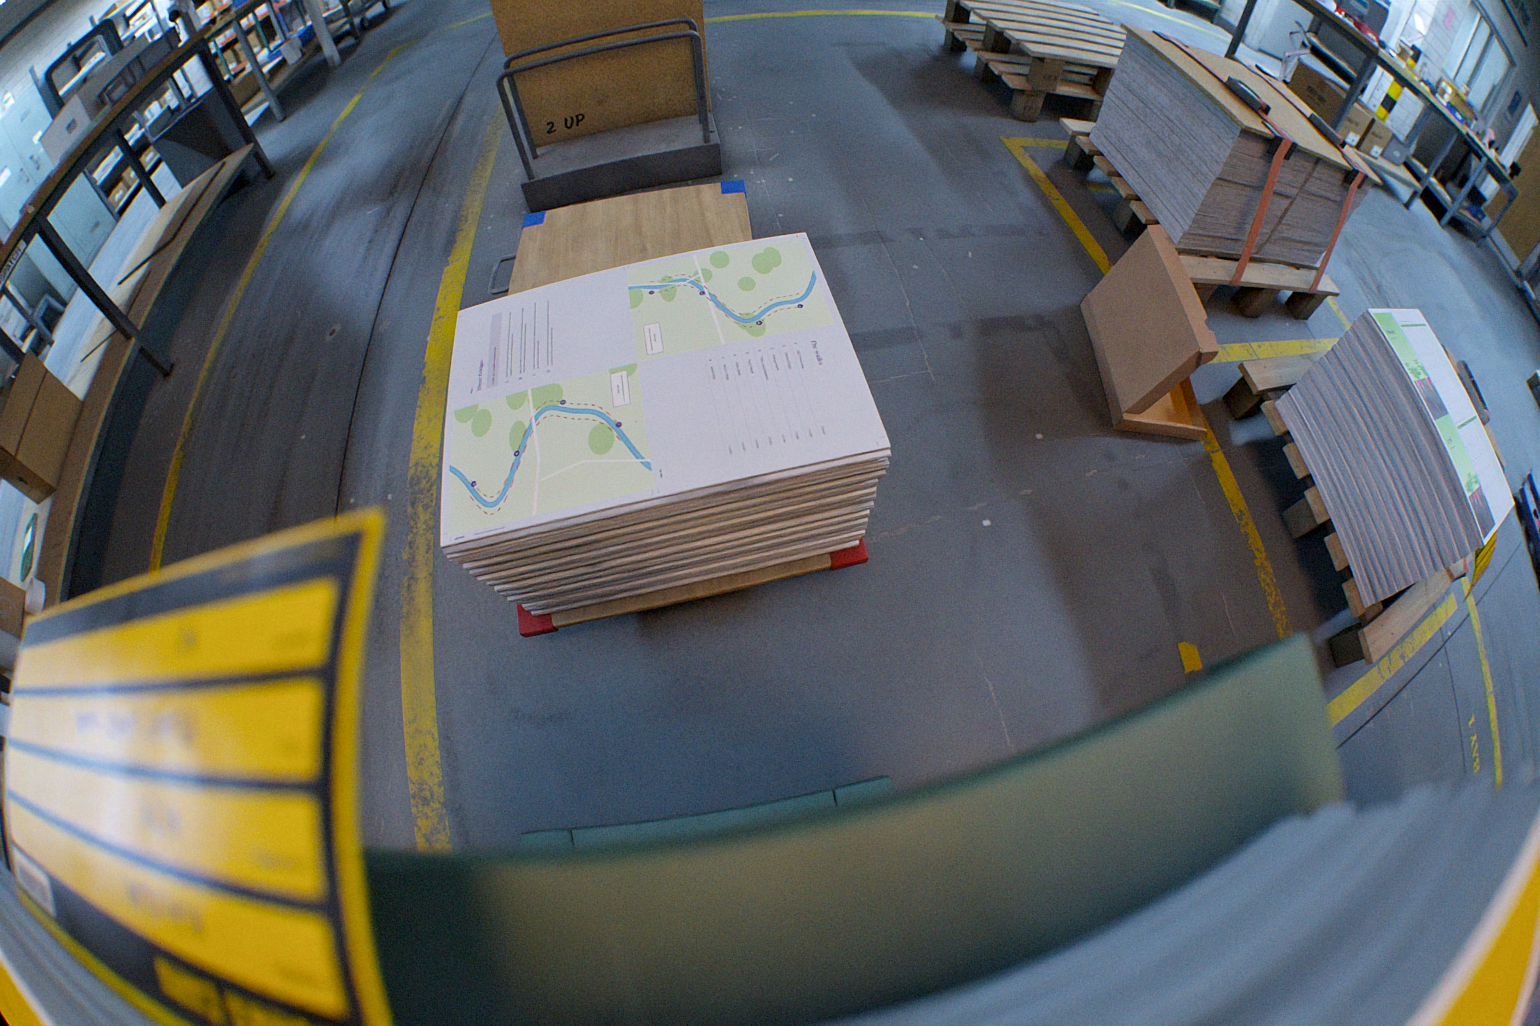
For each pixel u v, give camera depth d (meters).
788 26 1.809
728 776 0.767
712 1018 0.083
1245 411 0.992
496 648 0.837
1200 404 1.041
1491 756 0.606
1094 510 0.937
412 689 0.801
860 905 0.093
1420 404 0.525
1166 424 0.968
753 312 0.621
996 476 0.963
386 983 0.079
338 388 1.061
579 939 0.089
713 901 0.094
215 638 0.072
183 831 0.051
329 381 1.071
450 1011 0.078
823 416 0.565
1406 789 0.647
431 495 0.947
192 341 1.188
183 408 1.070
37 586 0.560
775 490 0.565
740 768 0.772
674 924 0.091
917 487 0.954
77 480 0.728
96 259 1.779
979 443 0.990
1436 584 0.706
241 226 1.454
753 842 0.099
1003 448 0.987
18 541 0.639
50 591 0.592
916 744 0.784
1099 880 0.093
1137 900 0.090
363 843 0.684
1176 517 0.931
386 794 0.725
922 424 1.005
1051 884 0.093
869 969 0.087
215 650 0.070
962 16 1.571
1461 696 0.707
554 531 0.532
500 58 1.817
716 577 0.756
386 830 0.699
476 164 1.408
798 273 0.648
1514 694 0.660
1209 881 0.084
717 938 0.090
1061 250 1.221
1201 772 0.100
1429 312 1.339
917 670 0.830
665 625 0.858
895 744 0.785
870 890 0.095
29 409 0.579
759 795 0.756
